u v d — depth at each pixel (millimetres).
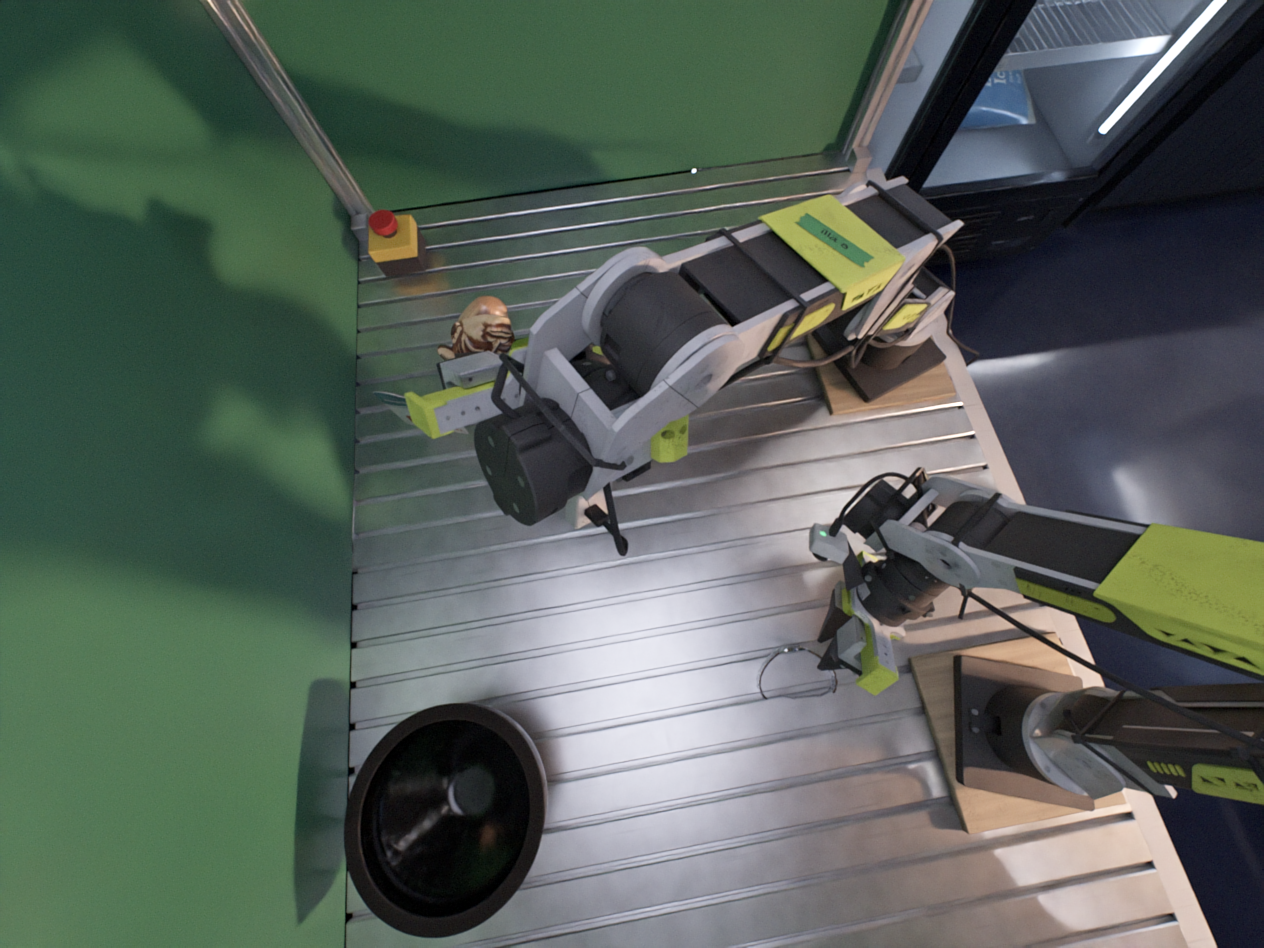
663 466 683
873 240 303
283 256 604
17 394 308
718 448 691
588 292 232
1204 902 1113
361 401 720
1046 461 1450
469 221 829
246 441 494
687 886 530
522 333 763
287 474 547
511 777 534
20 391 310
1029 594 343
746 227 278
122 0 432
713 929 518
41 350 325
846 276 276
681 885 531
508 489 259
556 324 235
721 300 244
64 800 299
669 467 682
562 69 674
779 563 639
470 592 631
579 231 816
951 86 1020
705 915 522
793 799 555
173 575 393
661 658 604
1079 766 444
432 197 823
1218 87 1267
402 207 832
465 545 651
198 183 486
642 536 652
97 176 383
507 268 793
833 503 664
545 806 472
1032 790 532
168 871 352
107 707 330
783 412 707
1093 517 337
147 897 336
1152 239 1703
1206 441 1465
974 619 615
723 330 219
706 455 687
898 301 394
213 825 392
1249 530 1379
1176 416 1492
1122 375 1538
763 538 662
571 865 537
